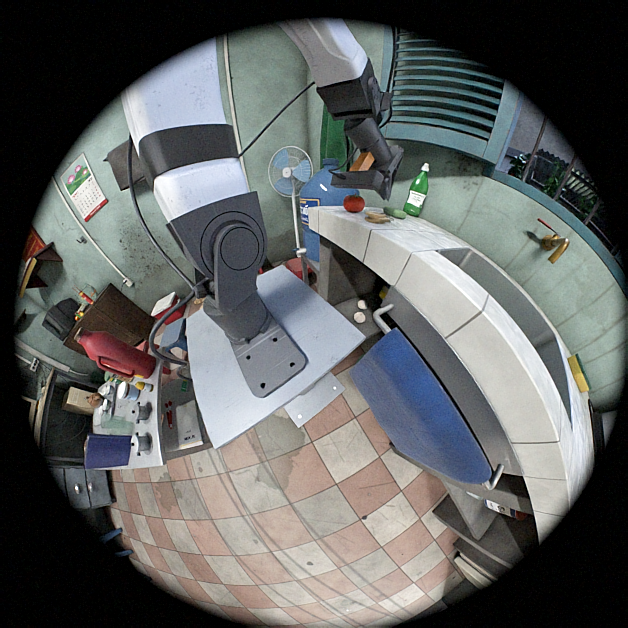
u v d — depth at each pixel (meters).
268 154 0.594
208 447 0.397
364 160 0.140
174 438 0.387
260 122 0.340
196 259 0.057
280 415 0.665
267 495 0.386
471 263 0.267
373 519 0.297
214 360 0.142
